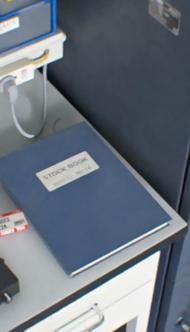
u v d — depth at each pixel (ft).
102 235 4.187
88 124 4.850
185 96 3.901
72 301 4.034
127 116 4.527
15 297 3.956
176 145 4.189
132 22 4.026
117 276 4.289
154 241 4.238
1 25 4.251
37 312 3.900
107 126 4.811
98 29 4.370
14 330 3.840
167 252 4.861
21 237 4.222
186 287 5.151
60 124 4.840
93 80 4.701
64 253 4.094
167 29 3.777
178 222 4.337
